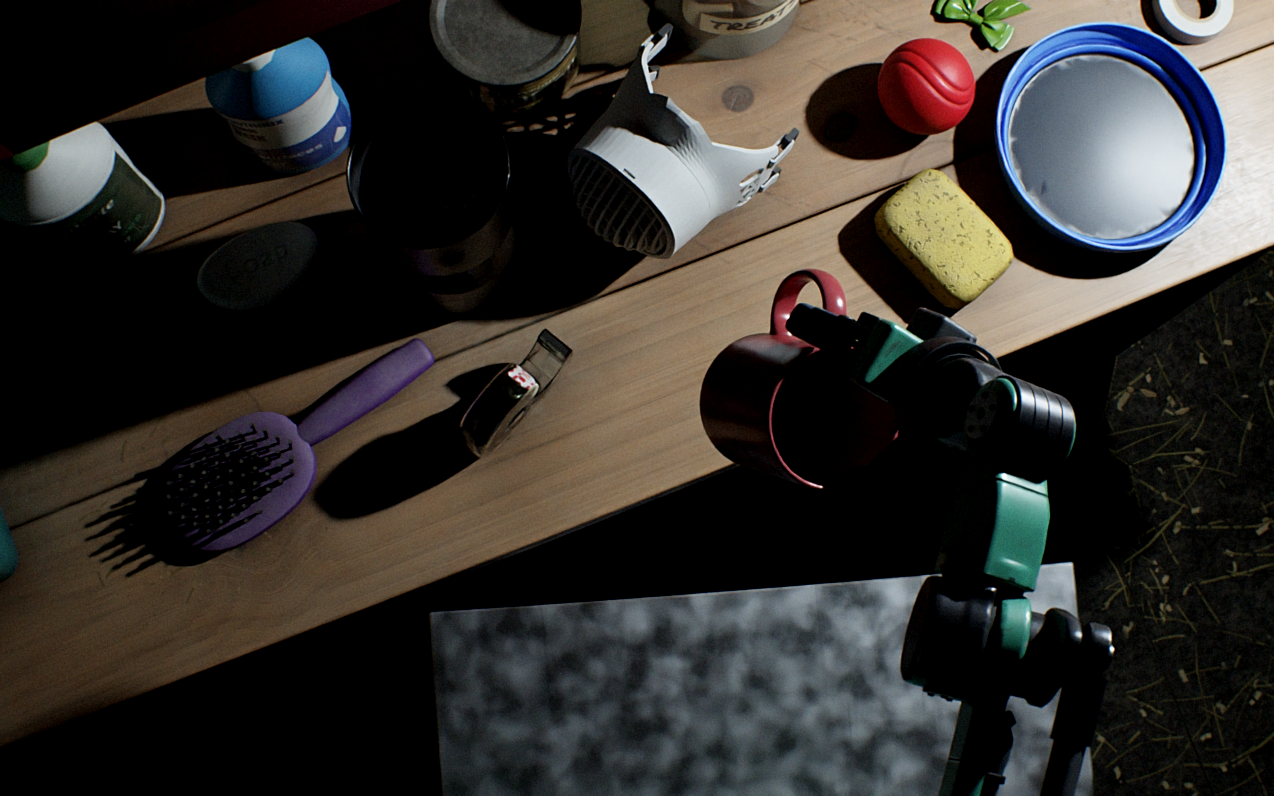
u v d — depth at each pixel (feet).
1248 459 6.926
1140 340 7.011
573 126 4.050
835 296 2.991
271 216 3.996
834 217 4.021
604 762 3.657
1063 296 3.997
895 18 4.119
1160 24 4.121
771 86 4.079
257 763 6.621
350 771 6.625
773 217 4.018
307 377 3.926
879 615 3.727
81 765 6.600
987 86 4.091
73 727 5.673
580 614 3.716
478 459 3.899
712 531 6.831
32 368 3.747
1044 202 4.027
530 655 3.697
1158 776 6.676
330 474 3.885
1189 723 6.718
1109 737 6.703
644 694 3.686
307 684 6.685
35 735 3.779
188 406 3.908
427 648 6.722
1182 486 6.900
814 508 6.856
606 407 3.927
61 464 3.876
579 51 3.985
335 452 3.895
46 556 3.835
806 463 3.183
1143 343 7.009
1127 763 6.685
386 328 3.951
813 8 4.119
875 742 3.675
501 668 3.690
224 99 3.552
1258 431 6.949
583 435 3.913
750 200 4.024
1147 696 6.737
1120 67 4.097
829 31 4.108
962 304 3.908
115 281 3.960
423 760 6.639
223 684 5.716
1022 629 2.342
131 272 3.965
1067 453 2.433
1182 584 6.824
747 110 4.066
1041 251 4.016
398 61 4.074
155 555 3.842
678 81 4.076
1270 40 4.134
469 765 3.650
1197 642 6.781
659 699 3.685
